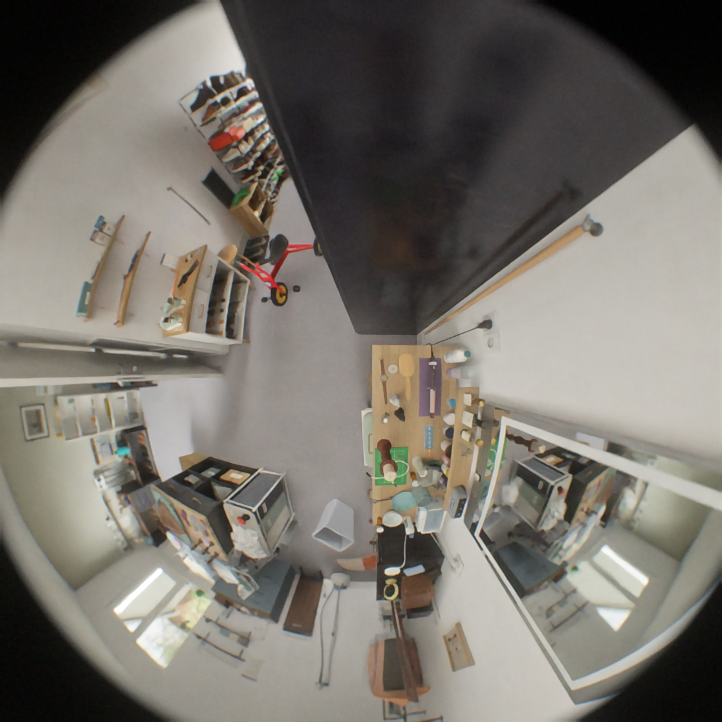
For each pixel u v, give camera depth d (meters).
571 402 0.227
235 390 1.523
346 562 1.450
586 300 0.177
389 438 0.773
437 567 0.585
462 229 0.287
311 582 1.369
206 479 1.096
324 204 0.238
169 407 1.523
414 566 0.603
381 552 0.697
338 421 1.523
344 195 0.221
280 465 1.523
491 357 0.533
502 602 0.173
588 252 0.141
